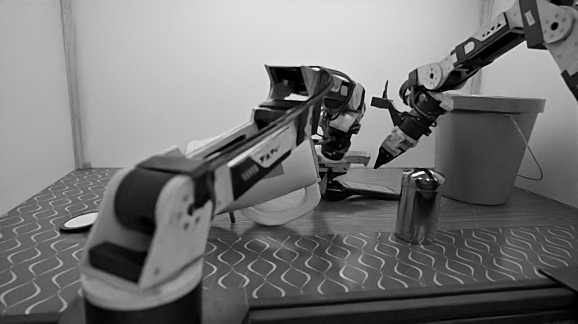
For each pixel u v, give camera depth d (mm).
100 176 1026
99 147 1110
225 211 681
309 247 637
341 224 749
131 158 1136
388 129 1275
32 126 835
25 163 804
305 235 687
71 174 1033
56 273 518
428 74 755
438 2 1200
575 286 457
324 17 1143
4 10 723
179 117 1133
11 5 748
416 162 1326
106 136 1107
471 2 1221
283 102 485
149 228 279
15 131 763
